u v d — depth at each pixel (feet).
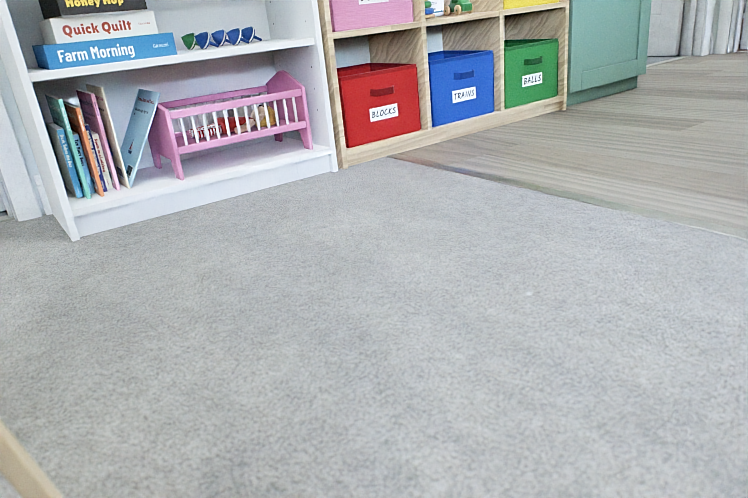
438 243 4.063
